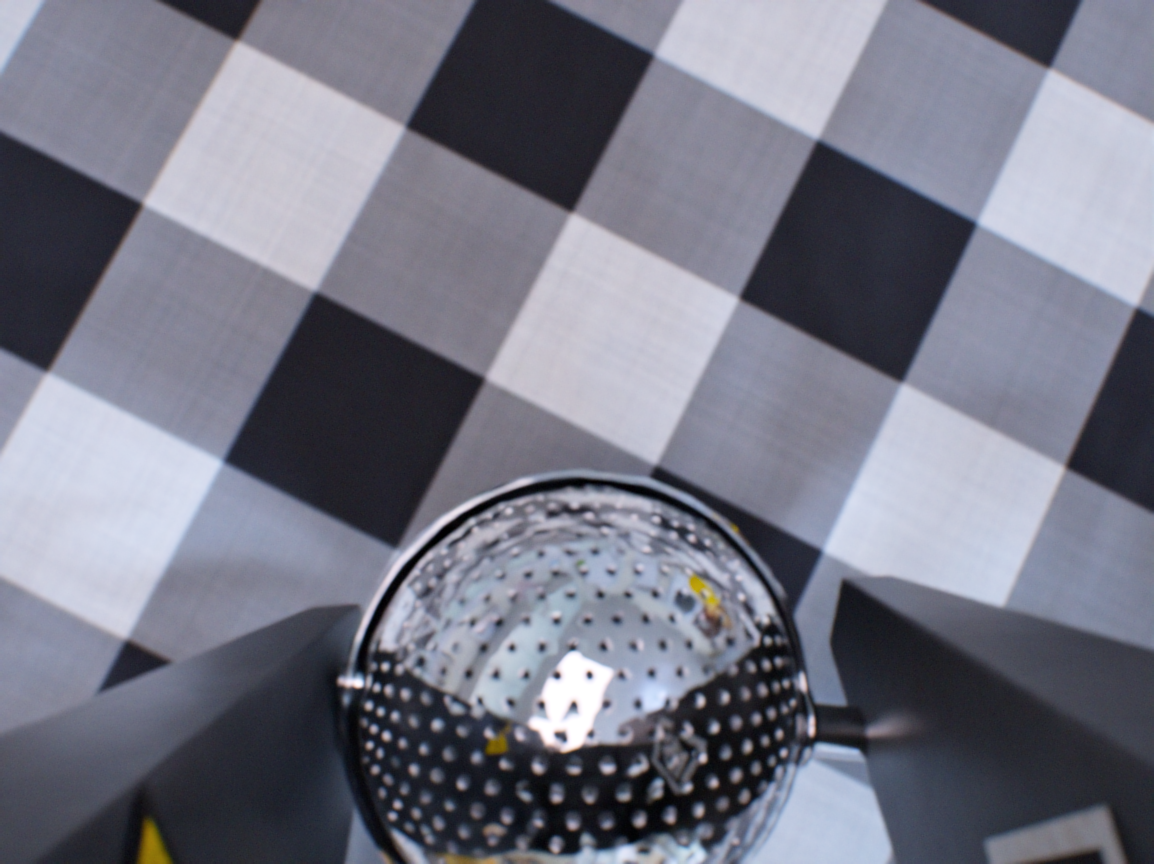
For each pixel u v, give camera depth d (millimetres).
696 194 112
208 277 108
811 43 115
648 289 111
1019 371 113
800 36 115
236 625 105
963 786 64
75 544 105
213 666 71
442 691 71
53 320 107
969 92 116
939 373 113
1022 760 55
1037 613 111
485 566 76
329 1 111
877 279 113
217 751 57
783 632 83
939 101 115
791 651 84
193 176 109
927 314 113
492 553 77
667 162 112
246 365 108
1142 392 114
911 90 115
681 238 112
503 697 69
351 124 110
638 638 71
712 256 112
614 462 109
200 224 108
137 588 105
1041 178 115
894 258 113
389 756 74
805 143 114
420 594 78
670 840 69
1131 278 115
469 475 108
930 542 111
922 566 111
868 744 87
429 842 72
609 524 78
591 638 70
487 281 110
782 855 107
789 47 115
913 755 74
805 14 115
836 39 115
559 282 111
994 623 70
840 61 115
